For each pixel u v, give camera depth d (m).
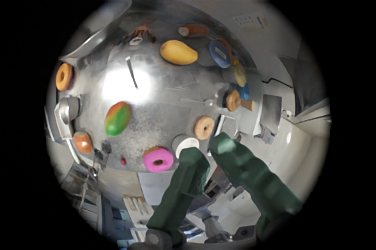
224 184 1.471
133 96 0.193
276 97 0.359
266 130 0.825
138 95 0.200
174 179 0.056
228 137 0.057
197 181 0.052
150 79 0.204
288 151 0.524
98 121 0.138
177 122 0.286
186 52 0.170
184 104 0.281
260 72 0.405
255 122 0.460
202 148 0.392
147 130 0.240
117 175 0.910
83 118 0.080
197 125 0.312
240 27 0.093
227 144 0.055
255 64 0.351
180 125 0.295
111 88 0.146
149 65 0.187
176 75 0.238
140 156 0.246
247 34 0.117
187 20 0.148
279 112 0.341
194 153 0.064
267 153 1.221
